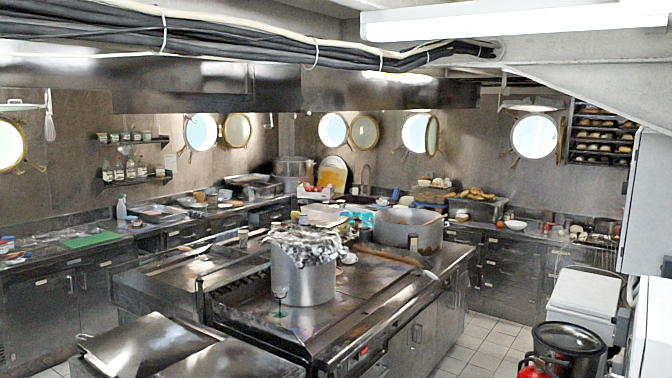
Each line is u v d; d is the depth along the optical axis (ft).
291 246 8.307
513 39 5.728
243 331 7.786
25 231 12.504
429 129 15.478
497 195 15.941
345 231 12.484
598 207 14.243
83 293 11.889
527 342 13.281
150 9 2.165
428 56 4.639
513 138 15.313
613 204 13.999
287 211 17.754
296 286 8.510
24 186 12.412
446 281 11.288
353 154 19.025
